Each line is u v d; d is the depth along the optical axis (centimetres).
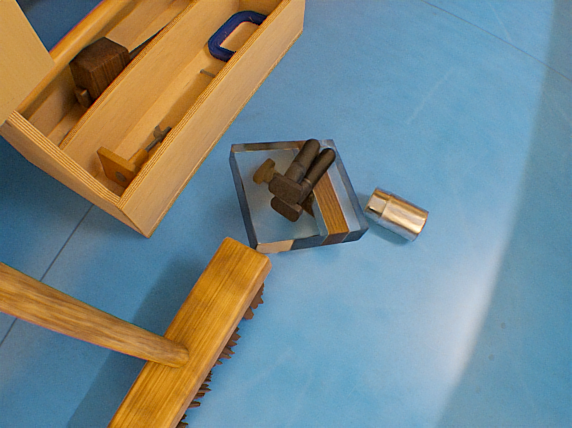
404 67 63.6
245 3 64.5
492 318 49.3
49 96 53.1
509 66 64.9
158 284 50.7
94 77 48.5
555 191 56.0
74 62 48.1
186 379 36.9
